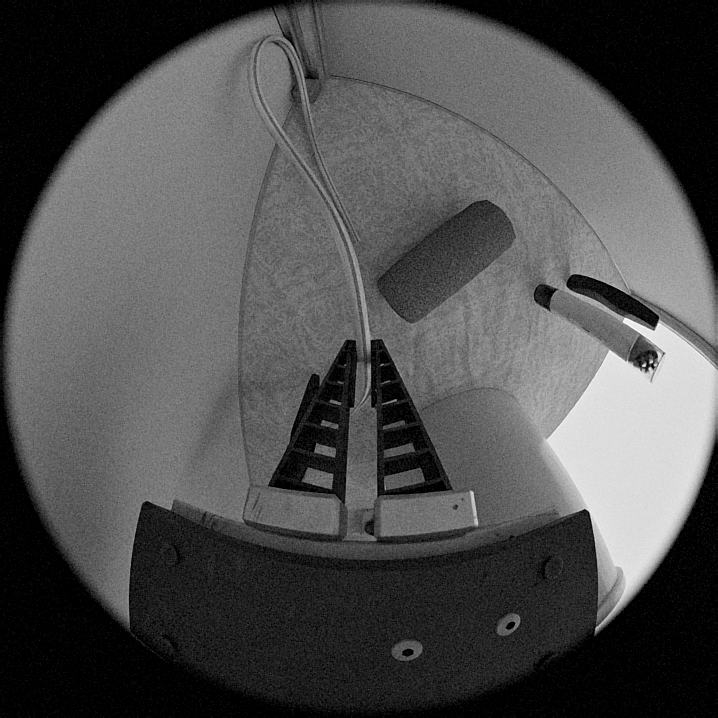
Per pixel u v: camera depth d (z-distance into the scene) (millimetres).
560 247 169
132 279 54
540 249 173
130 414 64
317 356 226
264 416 266
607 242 145
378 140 125
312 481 354
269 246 168
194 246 92
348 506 420
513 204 151
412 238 172
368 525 452
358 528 517
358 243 173
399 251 178
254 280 182
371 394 78
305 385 244
